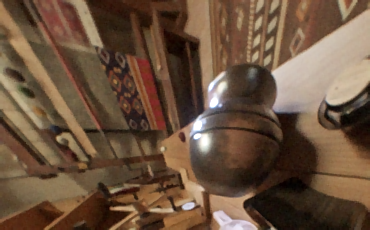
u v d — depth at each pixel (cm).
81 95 91.8
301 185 14.9
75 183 133.2
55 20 81.6
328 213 10.5
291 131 14.6
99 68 101.3
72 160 107.2
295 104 13.4
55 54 81.2
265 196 11.5
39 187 118.8
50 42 76.3
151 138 159.1
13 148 86.8
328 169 12.9
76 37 88.5
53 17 80.7
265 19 57.7
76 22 85.9
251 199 10.9
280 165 17.4
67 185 130.0
